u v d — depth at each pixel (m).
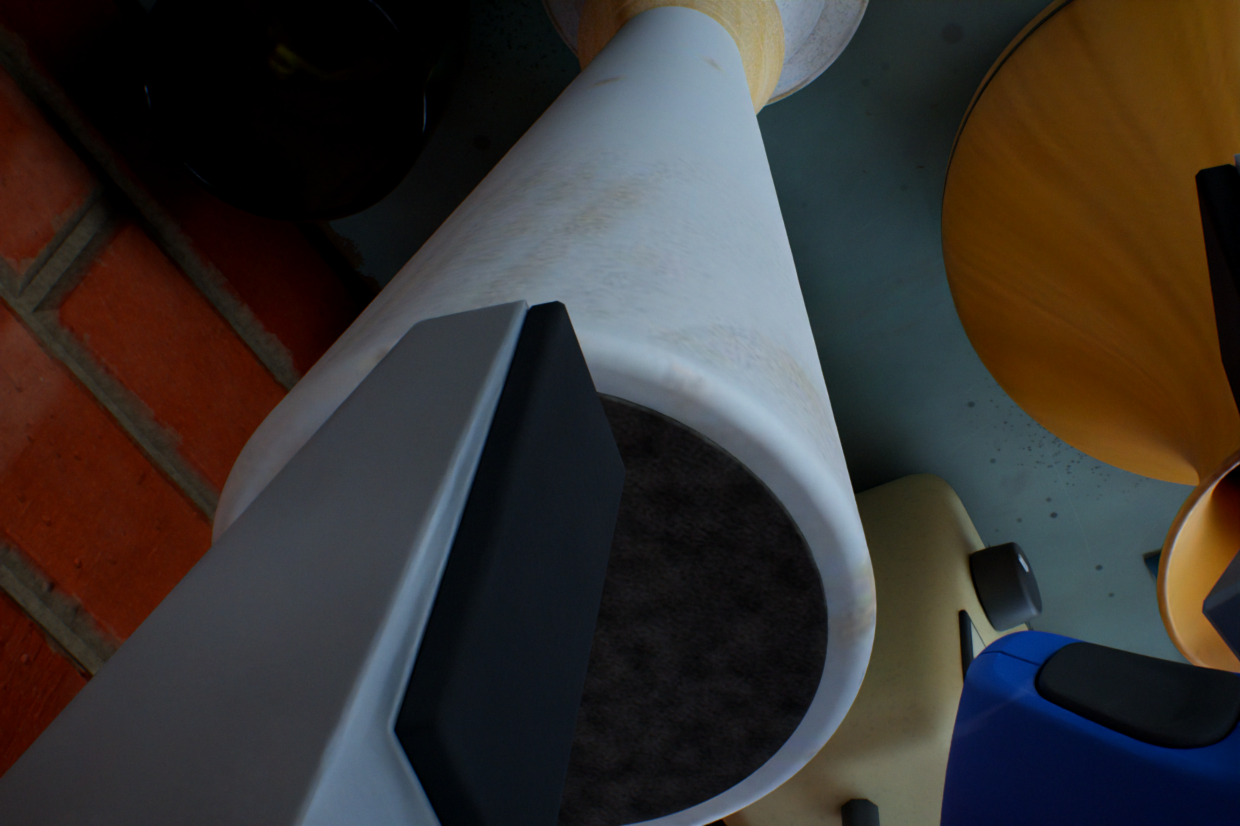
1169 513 0.635
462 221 0.292
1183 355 0.431
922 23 0.539
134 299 0.490
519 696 0.074
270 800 0.059
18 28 0.496
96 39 0.527
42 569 0.415
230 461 0.497
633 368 0.235
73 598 0.419
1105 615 0.661
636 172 0.303
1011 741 0.266
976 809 0.274
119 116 0.521
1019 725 0.264
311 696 0.064
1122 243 0.451
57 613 0.417
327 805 0.059
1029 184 0.473
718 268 0.277
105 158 0.509
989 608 0.578
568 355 0.091
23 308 0.453
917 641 0.537
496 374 0.085
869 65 0.547
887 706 0.521
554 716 0.078
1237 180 0.085
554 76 0.553
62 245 0.478
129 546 0.444
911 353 0.603
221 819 0.059
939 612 0.547
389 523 0.074
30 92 0.494
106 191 0.506
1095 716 0.258
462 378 0.085
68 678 0.408
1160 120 0.450
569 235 0.270
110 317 0.477
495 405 0.084
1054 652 0.277
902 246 0.581
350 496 0.077
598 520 0.090
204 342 0.510
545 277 0.252
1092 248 0.458
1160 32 0.458
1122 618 0.662
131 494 0.453
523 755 0.073
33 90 0.496
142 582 0.443
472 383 0.084
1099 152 0.458
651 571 0.252
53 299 0.463
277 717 0.063
